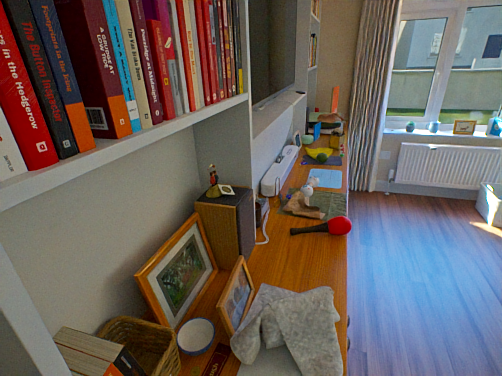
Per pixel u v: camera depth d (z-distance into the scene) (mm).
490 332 1443
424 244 2115
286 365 595
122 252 628
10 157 240
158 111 424
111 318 616
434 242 2133
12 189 230
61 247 482
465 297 1652
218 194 815
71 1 289
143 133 377
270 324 572
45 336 269
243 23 696
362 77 2500
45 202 447
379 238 2202
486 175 2512
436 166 2601
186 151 848
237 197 808
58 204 469
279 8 1310
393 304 1623
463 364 1301
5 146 236
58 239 475
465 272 1836
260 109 1238
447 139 2563
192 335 658
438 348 1375
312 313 571
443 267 1885
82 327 543
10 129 241
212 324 652
